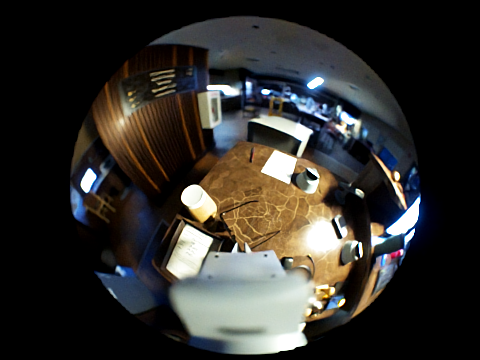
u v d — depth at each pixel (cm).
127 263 40.7
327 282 15.6
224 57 117.2
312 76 167.0
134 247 64.7
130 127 39.8
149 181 89.3
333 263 20.4
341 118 337.1
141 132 54.4
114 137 26.5
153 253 71.2
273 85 409.6
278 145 77.3
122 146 38.9
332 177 48.8
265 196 40.3
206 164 167.6
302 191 42.0
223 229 32.0
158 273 55.5
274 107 510.9
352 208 34.9
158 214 106.9
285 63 132.2
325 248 25.5
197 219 30.9
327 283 15.3
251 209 36.9
